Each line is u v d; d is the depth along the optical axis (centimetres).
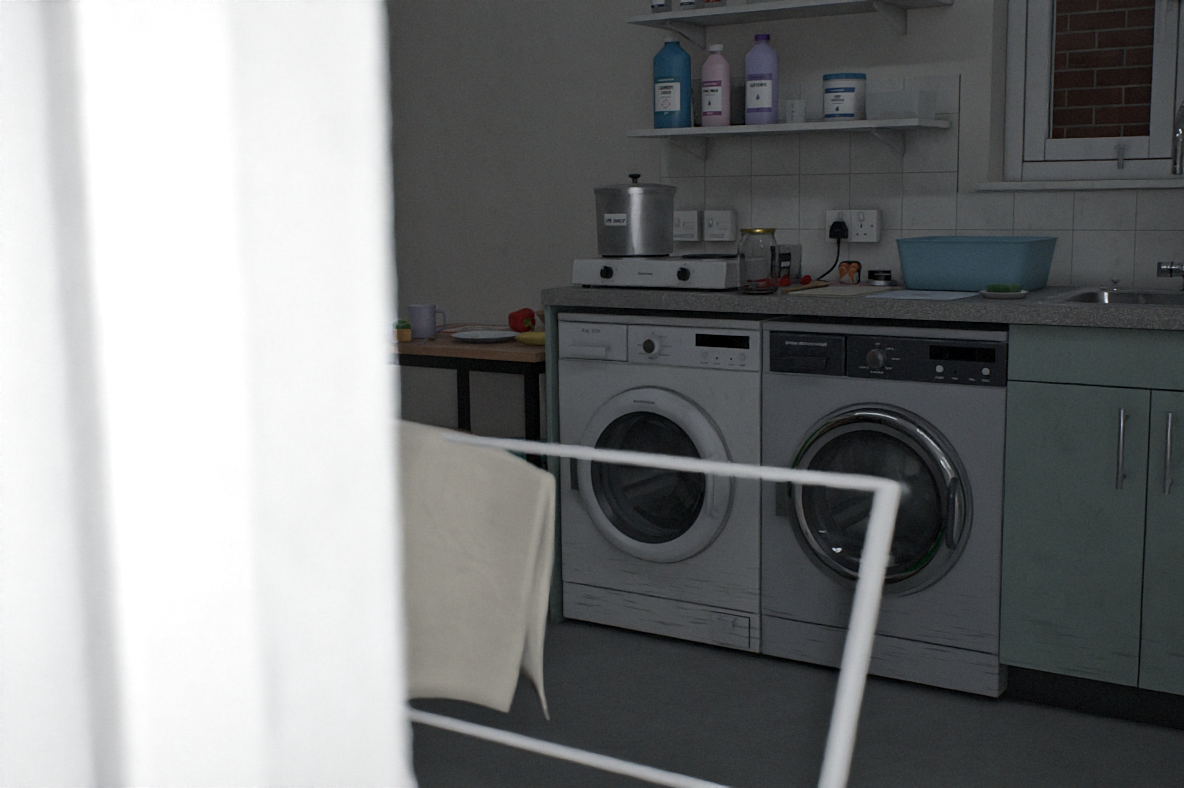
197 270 23.8
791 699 323.5
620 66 418.7
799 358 330.7
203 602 24.4
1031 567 308.4
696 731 305.2
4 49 21.7
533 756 292.9
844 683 80.0
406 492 100.2
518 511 99.1
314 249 27.5
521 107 440.3
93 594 23.3
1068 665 306.7
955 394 314.4
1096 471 298.0
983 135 362.0
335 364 28.2
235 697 25.1
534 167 440.5
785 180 393.2
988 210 363.0
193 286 23.7
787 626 345.7
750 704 320.7
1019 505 308.1
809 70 385.9
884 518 82.0
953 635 322.0
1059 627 306.7
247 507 25.1
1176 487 289.5
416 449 100.7
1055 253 355.1
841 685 80.1
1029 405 304.0
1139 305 291.9
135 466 23.0
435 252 466.9
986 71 359.5
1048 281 356.9
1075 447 299.8
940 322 328.7
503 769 286.5
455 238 461.5
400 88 466.1
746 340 341.0
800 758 289.9
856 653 80.2
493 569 101.2
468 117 452.2
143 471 23.1
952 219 368.5
